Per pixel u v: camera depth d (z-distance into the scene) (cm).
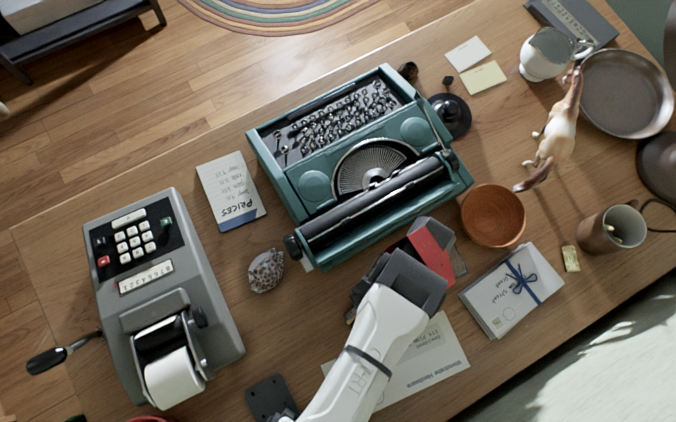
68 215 86.1
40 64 178.8
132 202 87.3
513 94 97.1
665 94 96.4
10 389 146.9
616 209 83.2
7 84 175.9
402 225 82.3
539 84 98.0
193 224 86.6
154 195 82.0
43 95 175.3
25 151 168.9
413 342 82.3
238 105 177.5
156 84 178.5
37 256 83.8
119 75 178.9
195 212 87.3
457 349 82.3
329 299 83.9
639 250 88.8
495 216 88.6
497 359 82.2
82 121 173.0
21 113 172.9
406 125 82.6
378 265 50.3
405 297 48.6
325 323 82.7
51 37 165.3
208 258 85.0
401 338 44.7
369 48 186.9
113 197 87.4
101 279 73.8
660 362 61.4
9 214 162.3
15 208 162.9
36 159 168.2
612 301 85.9
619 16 111.6
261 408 77.4
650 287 94.9
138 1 170.9
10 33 165.0
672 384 54.5
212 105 177.0
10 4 156.7
